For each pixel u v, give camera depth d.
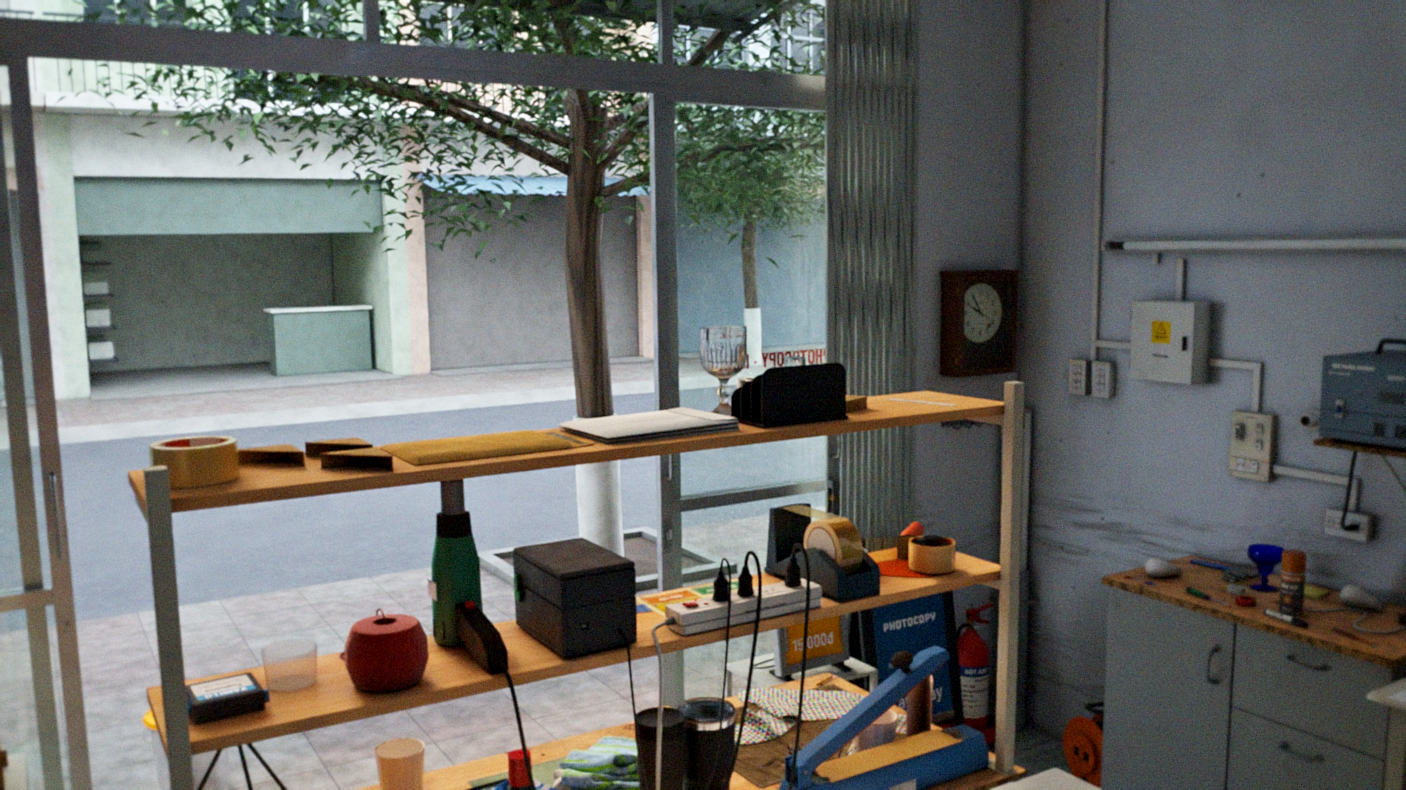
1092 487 3.988
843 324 3.786
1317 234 3.225
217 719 1.438
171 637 1.327
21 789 2.416
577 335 6.350
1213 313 3.530
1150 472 3.776
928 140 3.902
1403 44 2.978
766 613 1.806
